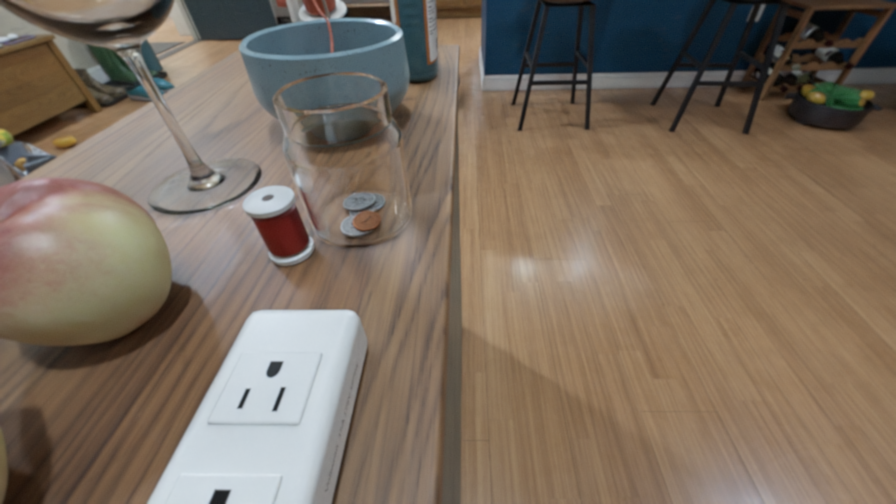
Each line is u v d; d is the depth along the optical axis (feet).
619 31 7.532
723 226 4.604
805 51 7.727
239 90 1.522
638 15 7.330
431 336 0.605
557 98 7.926
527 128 6.851
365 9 14.859
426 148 1.099
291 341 0.487
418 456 0.471
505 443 2.774
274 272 0.725
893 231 4.457
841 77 7.251
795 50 7.718
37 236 0.476
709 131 6.577
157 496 0.359
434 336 0.605
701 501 2.473
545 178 5.540
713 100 7.634
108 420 0.515
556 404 2.985
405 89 1.117
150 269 0.571
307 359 0.459
